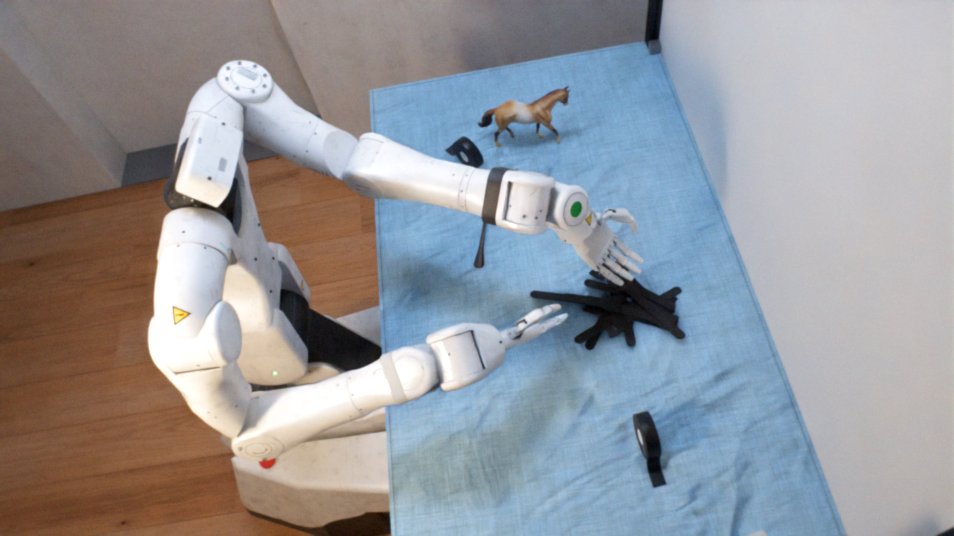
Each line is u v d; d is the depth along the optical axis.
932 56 0.746
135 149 2.938
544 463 1.305
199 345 0.970
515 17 2.425
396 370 1.117
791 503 1.211
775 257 1.295
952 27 0.706
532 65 1.876
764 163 1.271
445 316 1.499
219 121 1.139
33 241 2.757
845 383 1.090
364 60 2.492
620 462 1.288
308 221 2.629
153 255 2.638
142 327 2.468
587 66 1.848
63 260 2.683
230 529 2.045
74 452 2.241
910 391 0.904
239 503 2.084
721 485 1.243
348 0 2.279
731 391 1.332
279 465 1.736
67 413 2.321
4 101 2.414
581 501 1.260
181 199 1.025
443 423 1.372
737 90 1.342
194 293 0.971
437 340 1.116
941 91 0.742
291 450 1.754
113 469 2.192
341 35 2.389
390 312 1.522
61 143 2.613
